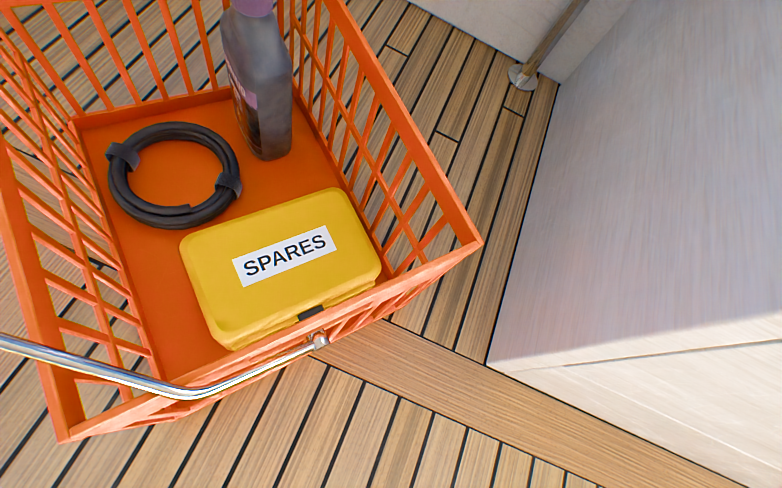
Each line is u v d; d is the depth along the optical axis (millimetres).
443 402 513
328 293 436
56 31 561
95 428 217
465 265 597
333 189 486
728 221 278
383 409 490
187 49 608
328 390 482
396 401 498
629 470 546
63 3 581
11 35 542
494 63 784
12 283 437
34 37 549
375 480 459
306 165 583
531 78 788
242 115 505
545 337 433
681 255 304
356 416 479
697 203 313
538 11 702
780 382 284
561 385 494
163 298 467
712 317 257
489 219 640
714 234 284
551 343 416
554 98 793
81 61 435
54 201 479
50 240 288
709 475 575
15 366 411
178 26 619
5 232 236
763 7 342
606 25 681
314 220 463
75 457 397
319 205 471
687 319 274
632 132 454
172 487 408
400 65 714
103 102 493
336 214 473
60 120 443
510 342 504
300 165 580
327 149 574
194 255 413
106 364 209
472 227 326
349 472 455
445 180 336
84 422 213
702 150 334
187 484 412
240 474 427
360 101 660
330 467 452
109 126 526
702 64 388
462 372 534
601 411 529
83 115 496
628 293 341
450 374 529
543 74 803
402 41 738
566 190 551
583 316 386
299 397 470
